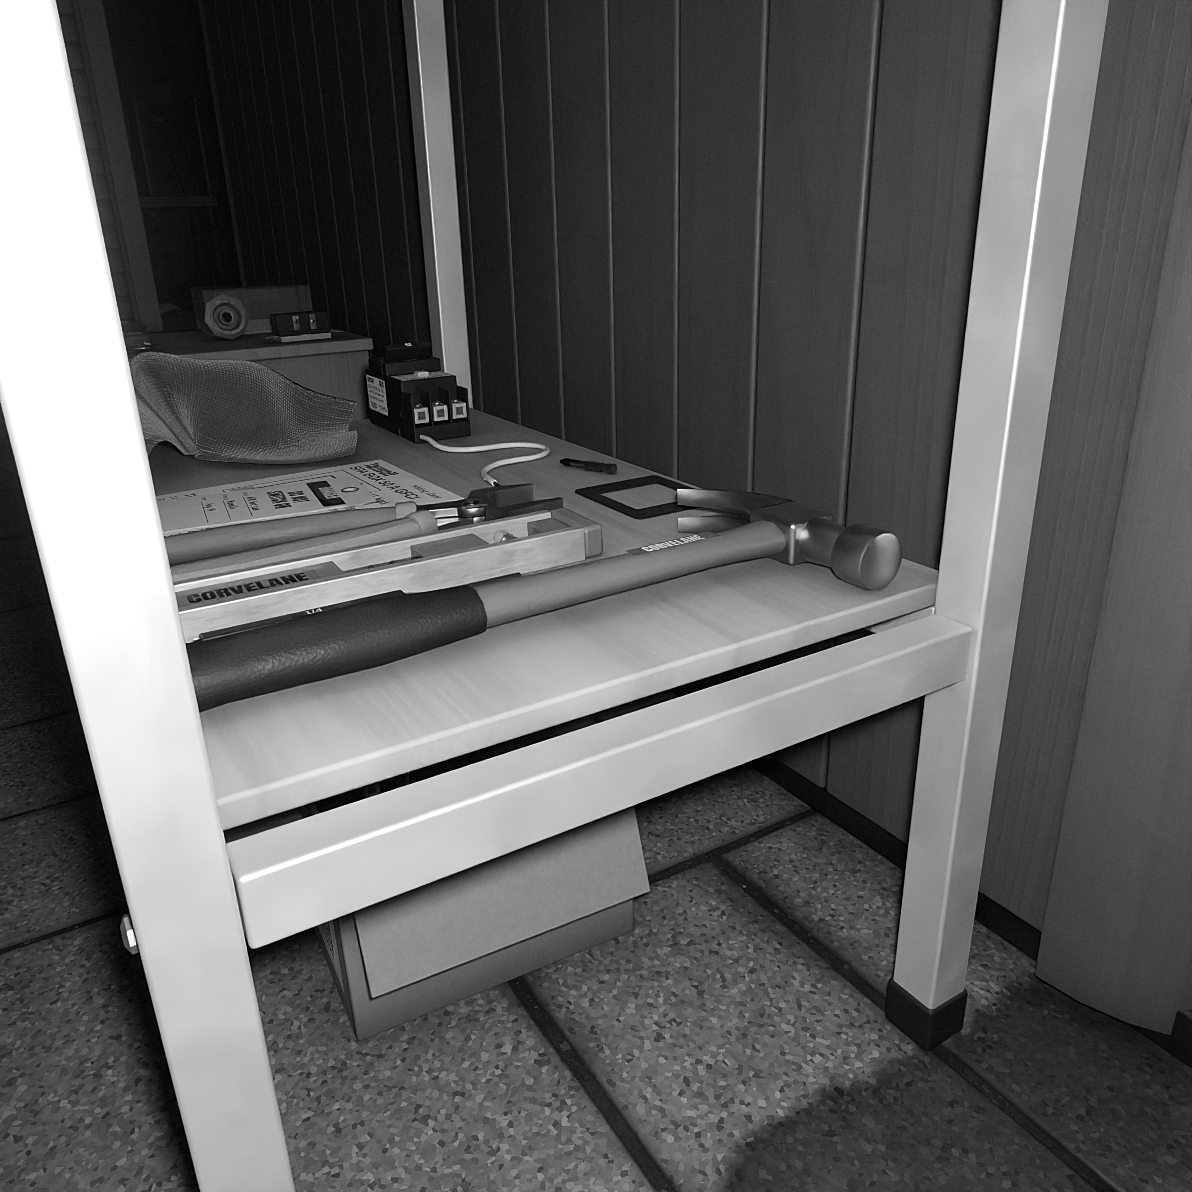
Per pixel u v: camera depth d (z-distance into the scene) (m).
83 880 0.693
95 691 0.244
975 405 0.416
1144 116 0.421
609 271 0.809
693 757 0.369
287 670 0.357
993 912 0.611
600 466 0.674
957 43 0.490
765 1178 0.465
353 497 0.625
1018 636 0.534
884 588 0.454
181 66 8.085
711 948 0.612
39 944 0.632
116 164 4.185
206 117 8.291
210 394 0.718
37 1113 0.510
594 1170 0.471
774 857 0.696
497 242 0.972
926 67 0.508
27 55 0.198
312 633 0.365
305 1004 0.577
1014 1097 0.503
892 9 0.519
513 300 0.972
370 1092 0.517
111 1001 0.583
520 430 0.820
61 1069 0.537
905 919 0.523
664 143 0.709
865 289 0.575
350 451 0.719
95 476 0.229
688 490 0.533
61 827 0.756
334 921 0.531
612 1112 0.505
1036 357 0.400
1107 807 0.502
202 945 0.281
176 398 0.695
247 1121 0.308
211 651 0.350
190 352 1.157
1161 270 0.421
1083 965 0.537
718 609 0.436
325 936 0.585
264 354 1.187
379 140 1.184
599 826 0.566
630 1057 0.534
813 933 0.623
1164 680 0.465
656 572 0.442
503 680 0.374
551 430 0.957
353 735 0.337
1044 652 0.522
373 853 0.306
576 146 0.811
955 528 0.439
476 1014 0.566
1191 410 0.424
